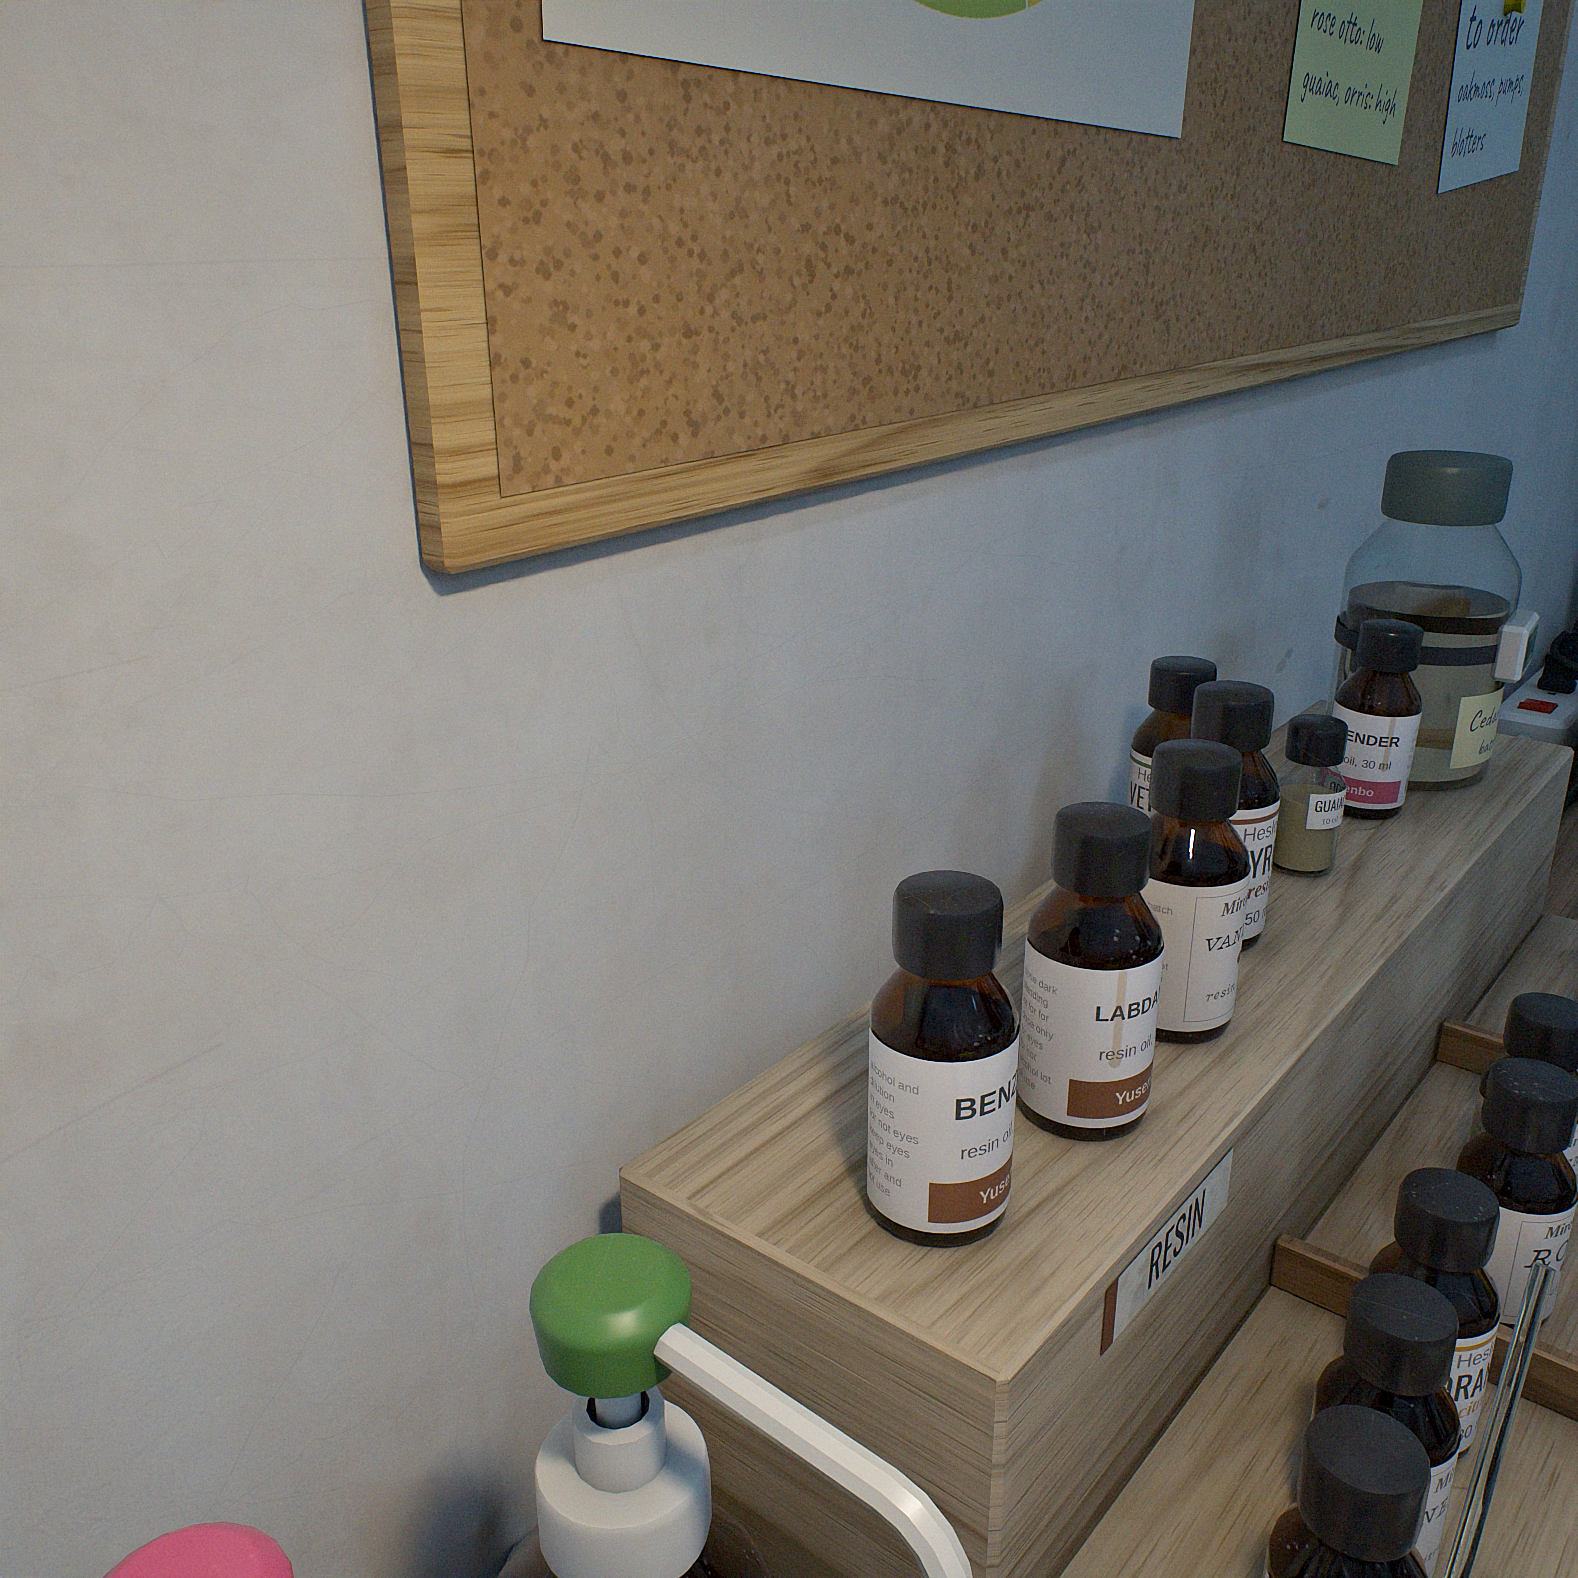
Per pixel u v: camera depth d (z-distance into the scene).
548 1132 0.396
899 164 0.400
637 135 0.325
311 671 0.305
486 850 0.355
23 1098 0.278
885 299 0.409
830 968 0.488
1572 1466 0.402
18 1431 0.293
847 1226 0.366
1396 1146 0.538
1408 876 0.555
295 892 0.315
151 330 0.264
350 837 0.323
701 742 0.409
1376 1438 0.307
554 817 0.371
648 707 0.389
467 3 0.285
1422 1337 0.338
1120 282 0.510
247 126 0.269
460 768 0.343
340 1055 0.334
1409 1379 0.341
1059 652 0.564
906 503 0.461
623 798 0.389
